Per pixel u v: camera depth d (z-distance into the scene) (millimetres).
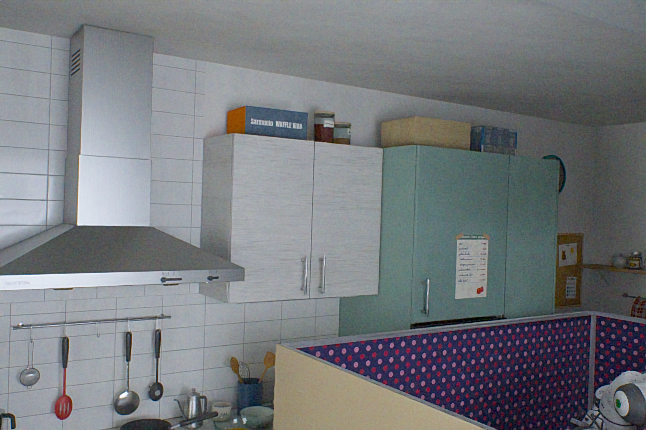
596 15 1898
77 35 2359
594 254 4426
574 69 2729
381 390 1714
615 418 1827
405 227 2814
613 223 4311
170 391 2744
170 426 2521
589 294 4447
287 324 3065
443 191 2837
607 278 4334
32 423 2438
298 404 2079
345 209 2845
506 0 1879
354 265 2881
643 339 3035
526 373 2978
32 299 2427
